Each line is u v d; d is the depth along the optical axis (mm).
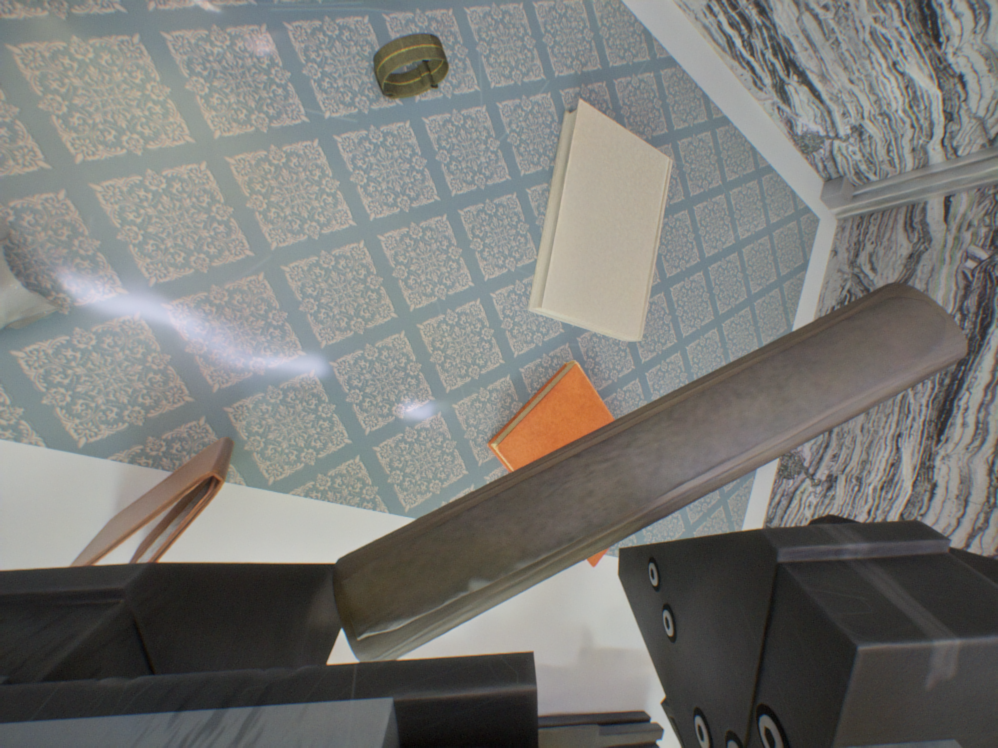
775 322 772
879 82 624
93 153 321
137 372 341
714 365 694
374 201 421
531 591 542
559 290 499
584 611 588
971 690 52
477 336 484
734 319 713
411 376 450
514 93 490
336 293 409
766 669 66
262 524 390
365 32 409
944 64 577
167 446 353
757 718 69
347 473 424
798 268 799
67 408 322
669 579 103
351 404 422
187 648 69
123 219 331
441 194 454
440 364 465
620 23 560
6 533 310
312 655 113
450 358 470
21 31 299
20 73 300
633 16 570
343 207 408
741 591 72
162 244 344
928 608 54
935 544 62
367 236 420
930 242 723
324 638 121
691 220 648
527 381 520
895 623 52
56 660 50
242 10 361
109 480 337
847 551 62
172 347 350
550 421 511
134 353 339
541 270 513
